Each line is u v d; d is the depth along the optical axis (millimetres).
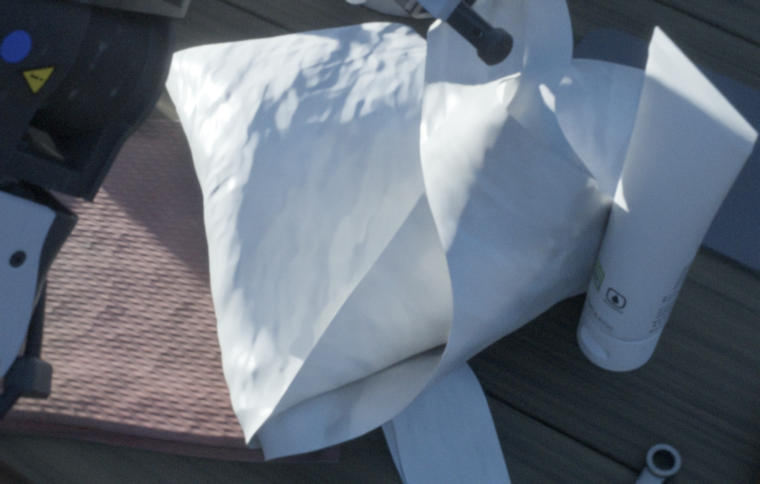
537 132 464
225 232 548
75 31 327
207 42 682
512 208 445
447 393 524
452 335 455
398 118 582
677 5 721
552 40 496
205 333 548
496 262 454
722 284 584
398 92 590
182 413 518
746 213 609
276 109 583
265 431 487
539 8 498
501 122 440
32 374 358
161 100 651
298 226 552
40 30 317
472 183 448
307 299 538
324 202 561
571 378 546
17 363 359
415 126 579
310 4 706
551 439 525
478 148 446
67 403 518
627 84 637
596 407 537
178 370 534
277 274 539
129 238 582
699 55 692
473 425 523
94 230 584
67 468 507
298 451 473
